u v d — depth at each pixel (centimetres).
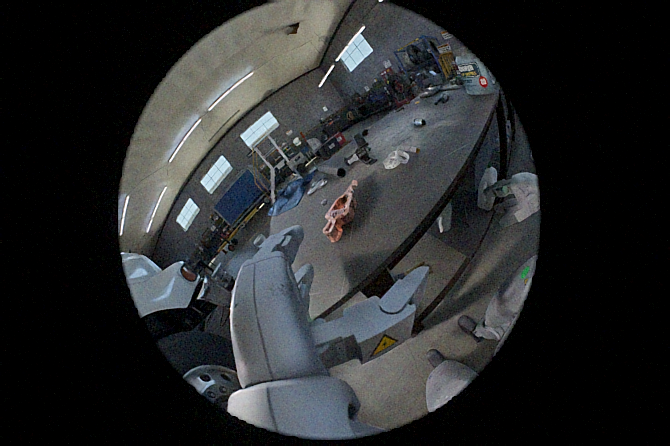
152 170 283.6
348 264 19.9
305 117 791.6
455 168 18.1
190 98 241.1
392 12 152.9
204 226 784.7
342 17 269.0
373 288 19.0
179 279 57.4
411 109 59.2
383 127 61.3
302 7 160.2
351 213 26.0
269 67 422.4
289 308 5.4
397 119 58.6
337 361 5.7
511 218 13.0
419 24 143.3
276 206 64.3
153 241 570.6
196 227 761.8
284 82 637.0
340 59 530.5
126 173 137.0
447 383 8.2
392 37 256.5
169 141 290.6
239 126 675.8
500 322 13.2
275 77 530.7
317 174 67.6
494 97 19.1
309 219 38.0
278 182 882.0
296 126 795.5
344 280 18.3
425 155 25.7
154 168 290.7
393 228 19.3
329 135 882.8
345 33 353.0
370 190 29.8
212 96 328.1
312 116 802.9
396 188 24.8
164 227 645.0
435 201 17.3
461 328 41.3
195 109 305.1
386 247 17.9
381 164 35.0
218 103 394.1
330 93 776.1
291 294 6.3
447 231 71.7
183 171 534.0
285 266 8.0
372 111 660.3
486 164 35.3
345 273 19.1
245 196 550.3
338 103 818.1
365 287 18.7
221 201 518.2
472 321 38.4
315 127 835.1
